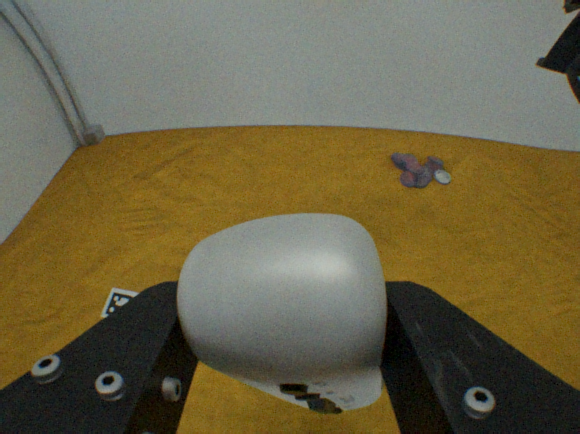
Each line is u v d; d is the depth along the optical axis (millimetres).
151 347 65
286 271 67
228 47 489
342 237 72
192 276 75
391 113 559
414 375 64
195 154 560
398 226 423
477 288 348
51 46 473
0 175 433
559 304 315
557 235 389
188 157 555
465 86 487
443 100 518
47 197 518
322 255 68
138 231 442
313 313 64
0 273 395
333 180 491
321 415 270
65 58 496
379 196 463
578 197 441
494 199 448
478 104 508
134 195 497
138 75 533
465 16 391
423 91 513
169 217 457
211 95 566
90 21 442
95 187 522
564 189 457
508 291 339
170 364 70
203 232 434
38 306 354
